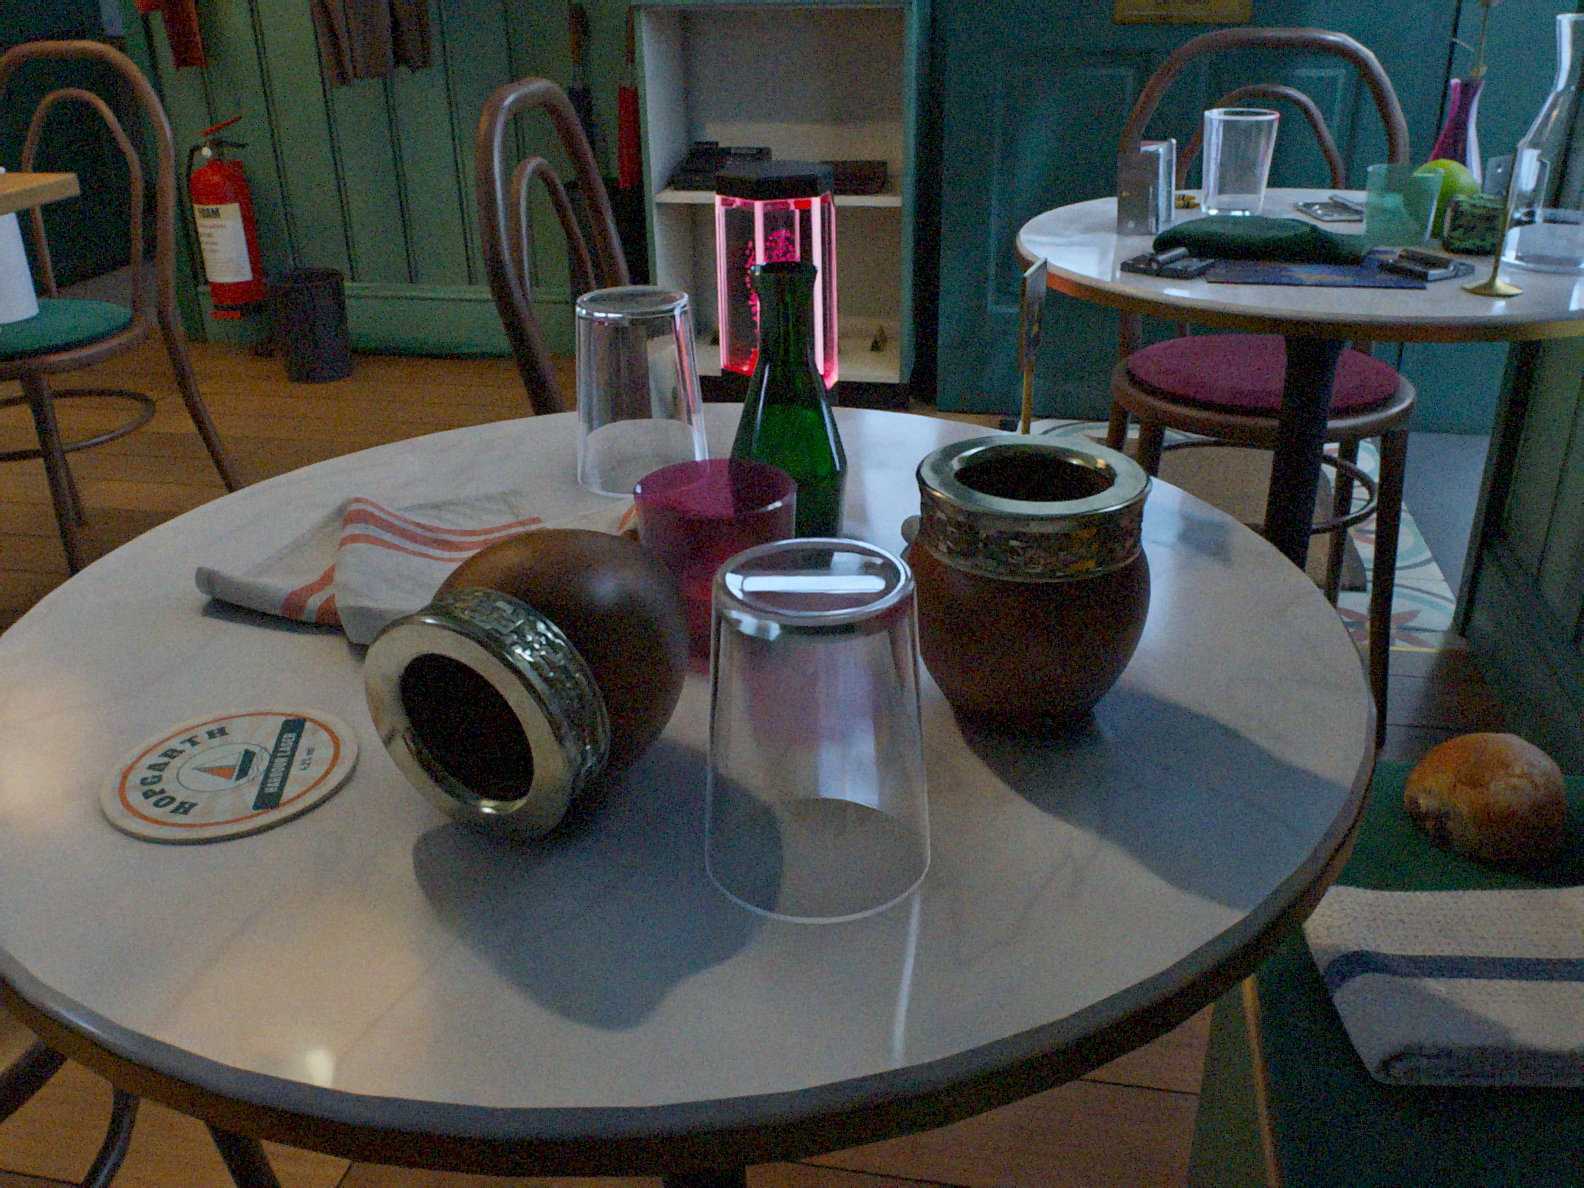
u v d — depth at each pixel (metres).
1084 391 3.101
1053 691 0.488
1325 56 2.713
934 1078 0.364
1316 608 0.604
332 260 3.753
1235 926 0.414
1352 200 1.508
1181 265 1.187
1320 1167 0.672
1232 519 0.697
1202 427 1.737
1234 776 0.486
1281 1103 0.726
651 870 0.444
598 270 3.329
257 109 3.611
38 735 0.527
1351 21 2.666
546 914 0.424
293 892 0.437
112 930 0.421
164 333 2.337
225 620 0.615
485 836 0.462
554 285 3.654
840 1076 0.362
